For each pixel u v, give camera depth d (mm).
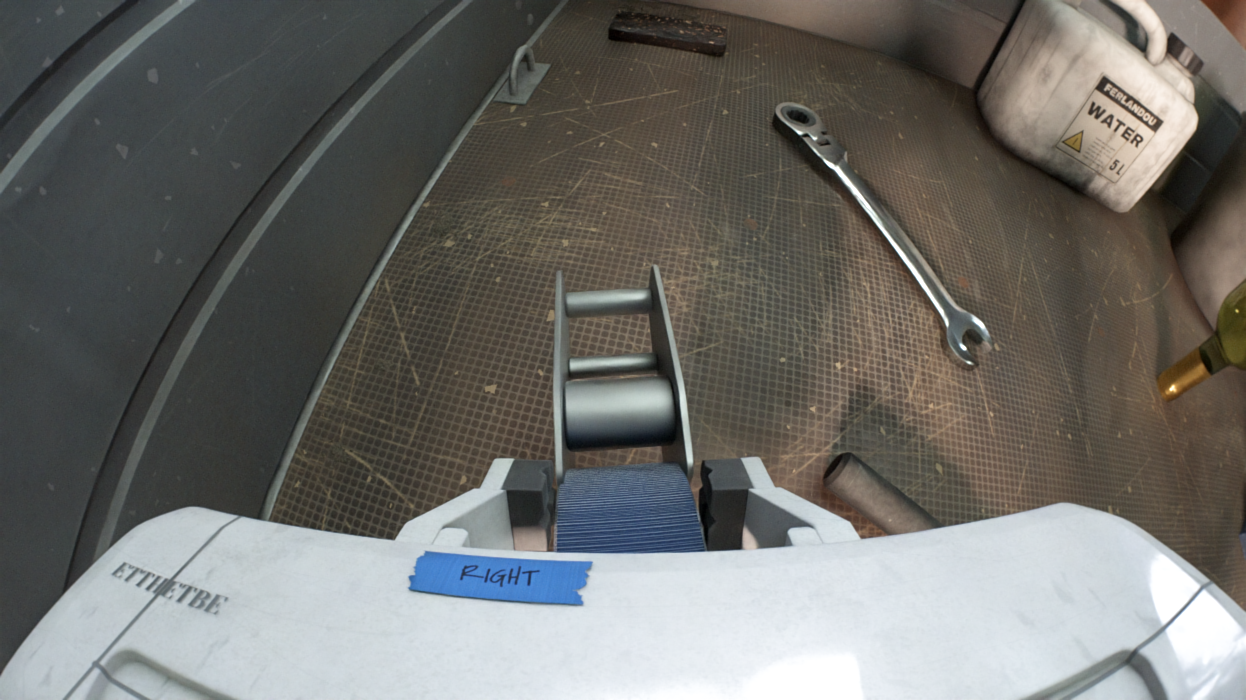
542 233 321
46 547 87
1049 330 301
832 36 507
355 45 216
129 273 124
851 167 374
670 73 432
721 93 417
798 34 506
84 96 83
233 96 150
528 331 284
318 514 225
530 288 299
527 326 285
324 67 199
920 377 277
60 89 74
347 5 196
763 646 52
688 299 298
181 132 131
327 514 226
